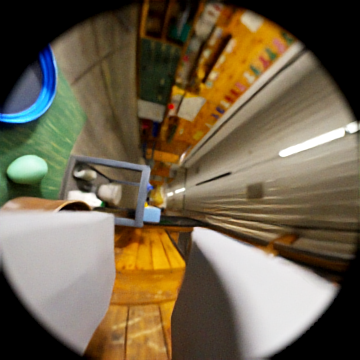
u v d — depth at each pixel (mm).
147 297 290
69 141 197
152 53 869
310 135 908
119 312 199
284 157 1466
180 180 8891
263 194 1911
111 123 1180
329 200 650
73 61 238
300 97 879
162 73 1232
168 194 12774
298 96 916
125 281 356
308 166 1010
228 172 3113
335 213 536
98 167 1145
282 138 1483
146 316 210
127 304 241
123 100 1270
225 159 3479
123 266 491
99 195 963
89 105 625
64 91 114
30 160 79
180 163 6714
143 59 956
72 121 183
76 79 352
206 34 574
